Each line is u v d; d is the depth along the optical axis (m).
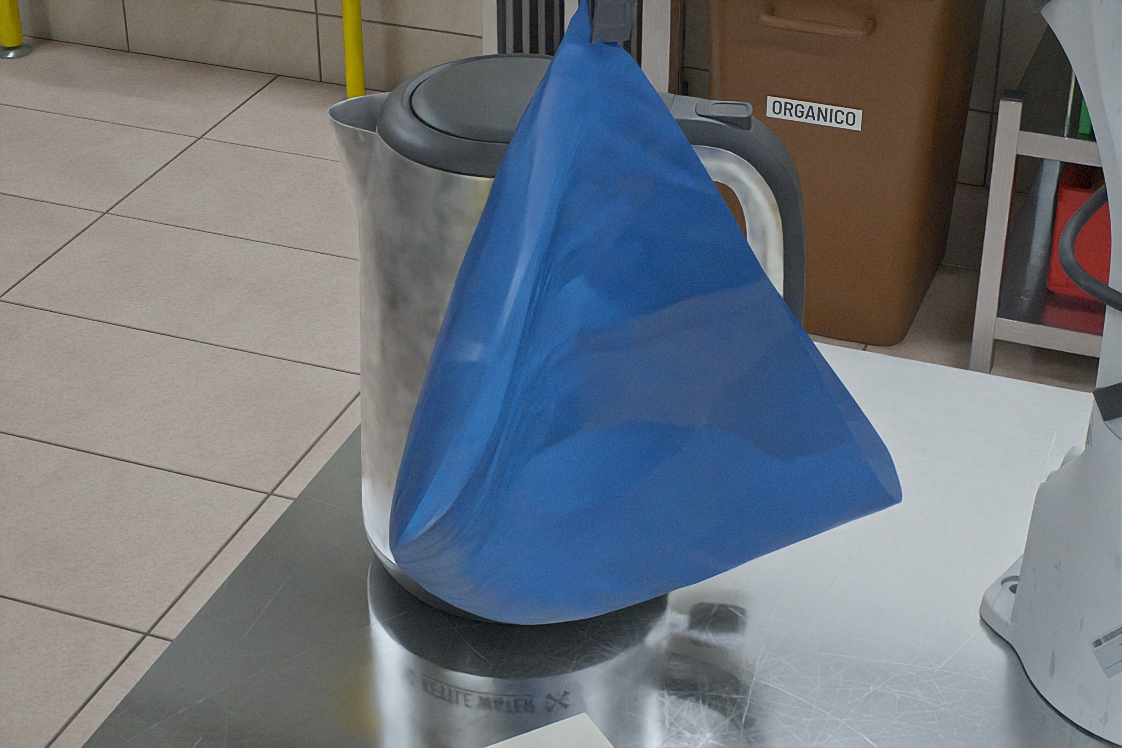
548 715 0.940
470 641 0.986
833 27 2.700
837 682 0.960
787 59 2.796
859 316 2.971
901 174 2.827
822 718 0.938
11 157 3.540
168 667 0.969
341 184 3.448
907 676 0.964
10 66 3.882
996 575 1.030
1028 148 2.687
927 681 0.960
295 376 2.921
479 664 0.971
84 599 2.480
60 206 3.379
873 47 2.741
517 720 0.937
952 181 3.113
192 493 2.672
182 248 3.253
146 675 0.964
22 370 2.935
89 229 3.309
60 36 3.978
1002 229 2.754
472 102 0.912
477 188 0.884
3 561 2.545
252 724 0.935
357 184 0.944
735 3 2.780
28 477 2.703
